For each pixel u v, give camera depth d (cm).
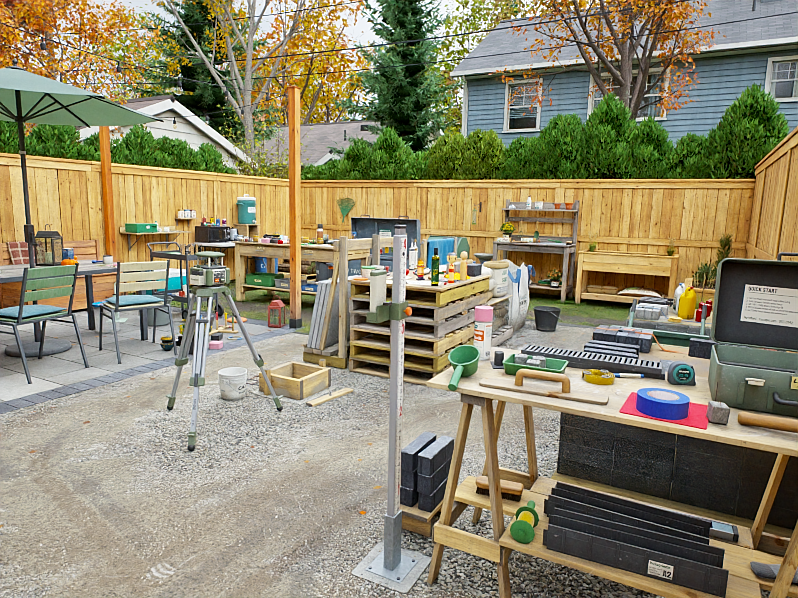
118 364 461.2
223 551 215.2
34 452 295.9
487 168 1003.5
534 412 373.8
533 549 176.8
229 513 241.9
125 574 200.4
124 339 546.1
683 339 329.4
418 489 226.8
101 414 351.3
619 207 830.8
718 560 165.9
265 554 214.0
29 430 324.0
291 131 580.2
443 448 233.4
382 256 908.6
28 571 200.8
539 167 967.2
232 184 952.4
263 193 1021.8
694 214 785.1
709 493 230.3
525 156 981.9
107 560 208.0
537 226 877.4
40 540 219.3
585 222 856.9
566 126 942.6
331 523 236.3
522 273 623.7
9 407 359.5
